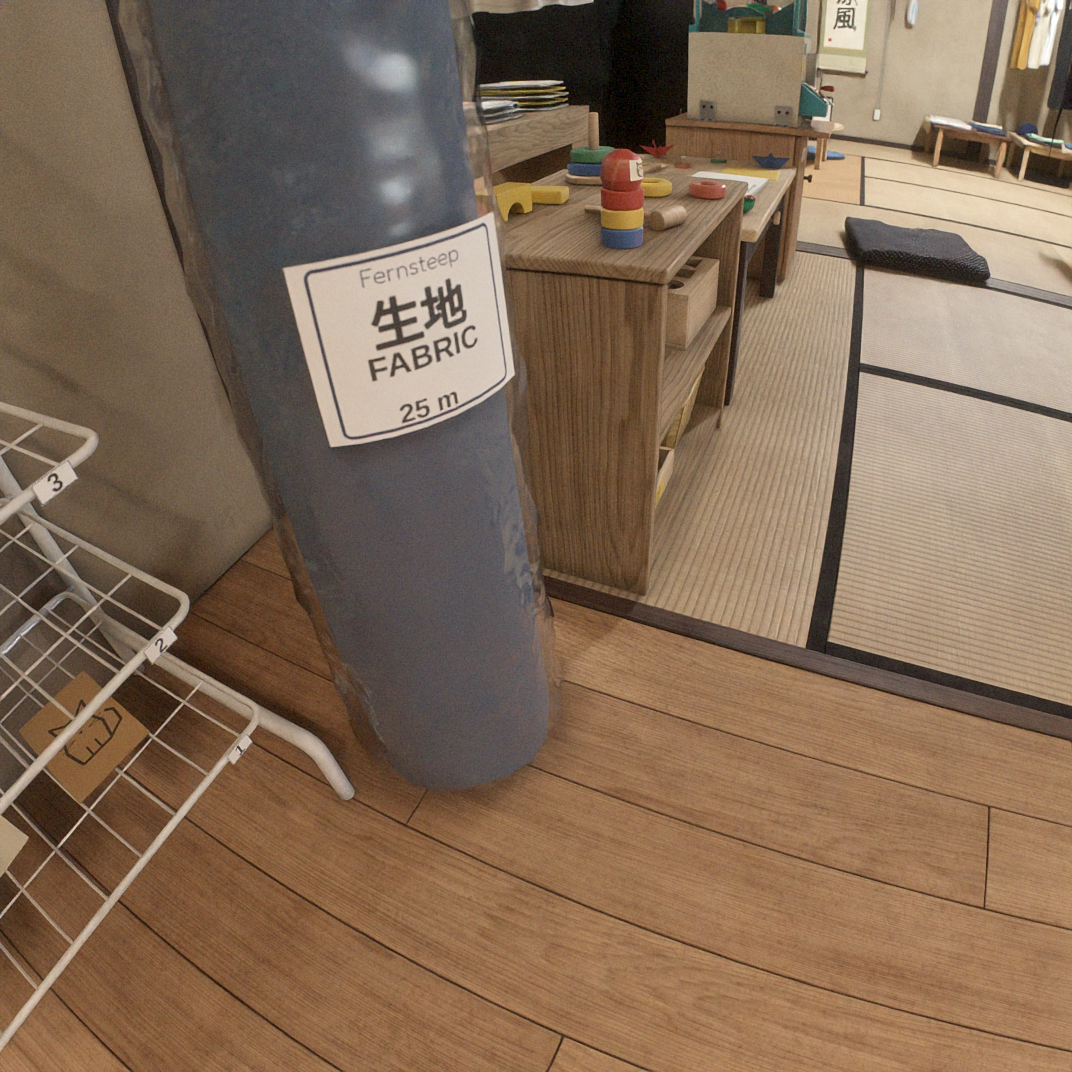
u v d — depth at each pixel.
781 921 0.583
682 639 0.886
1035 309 1.786
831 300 1.808
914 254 1.983
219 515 1.010
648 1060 0.493
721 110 1.676
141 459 0.842
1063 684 0.751
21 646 0.714
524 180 2.361
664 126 2.606
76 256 0.663
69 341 0.690
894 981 0.516
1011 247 2.348
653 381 0.714
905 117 4.397
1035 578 0.907
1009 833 0.611
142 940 0.584
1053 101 3.412
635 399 0.740
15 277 0.599
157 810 0.712
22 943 0.565
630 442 0.783
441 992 0.555
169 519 0.915
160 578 0.922
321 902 0.629
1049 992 0.471
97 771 0.521
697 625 0.897
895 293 1.860
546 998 0.547
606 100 2.373
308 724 0.813
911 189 3.196
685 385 0.888
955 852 0.608
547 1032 0.521
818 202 2.824
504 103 1.884
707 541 1.034
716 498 1.116
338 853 0.674
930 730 0.732
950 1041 0.460
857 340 1.586
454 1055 0.506
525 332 0.745
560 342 0.734
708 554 1.011
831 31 4.183
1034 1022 0.453
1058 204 3.220
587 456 0.828
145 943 0.582
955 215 2.746
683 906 0.609
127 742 0.546
